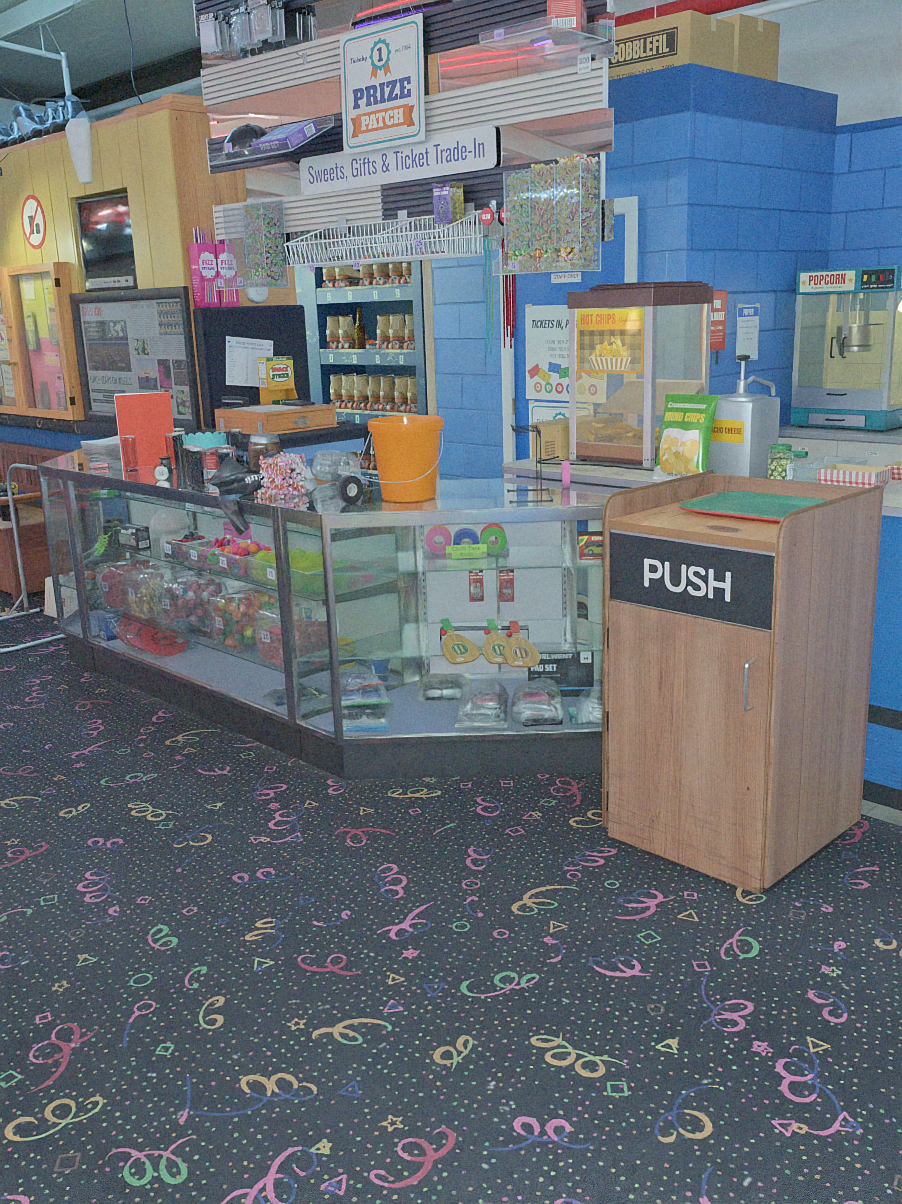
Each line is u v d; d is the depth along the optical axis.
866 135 5.893
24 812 3.713
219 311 5.426
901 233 5.868
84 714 4.610
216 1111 2.292
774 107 5.541
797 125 5.720
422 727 3.886
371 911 3.025
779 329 5.928
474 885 3.140
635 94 5.234
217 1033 2.538
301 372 5.833
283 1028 2.547
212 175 5.391
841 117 6.059
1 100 11.269
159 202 5.382
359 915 3.007
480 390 6.351
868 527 3.057
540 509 3.589
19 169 6.337
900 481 3.608
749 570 2.812
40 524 6.455
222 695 4.307
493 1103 2.285
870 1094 2.276
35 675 5.139
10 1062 2.468
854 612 3.083
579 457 4.296
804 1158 2.115
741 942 2.820
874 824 3.419
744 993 2.615
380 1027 2.537
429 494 3.774
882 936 2.827
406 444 3.673
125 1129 2.252
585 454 4.270
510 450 6.258
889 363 5.556
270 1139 2.209
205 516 5.300
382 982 2.705
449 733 3.814
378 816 3.587
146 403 4.821
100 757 4.153
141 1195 2.083
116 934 2.959
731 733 2.953
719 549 2.862
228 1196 2.072
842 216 6.072
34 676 5.125
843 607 3.028
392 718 3.982
